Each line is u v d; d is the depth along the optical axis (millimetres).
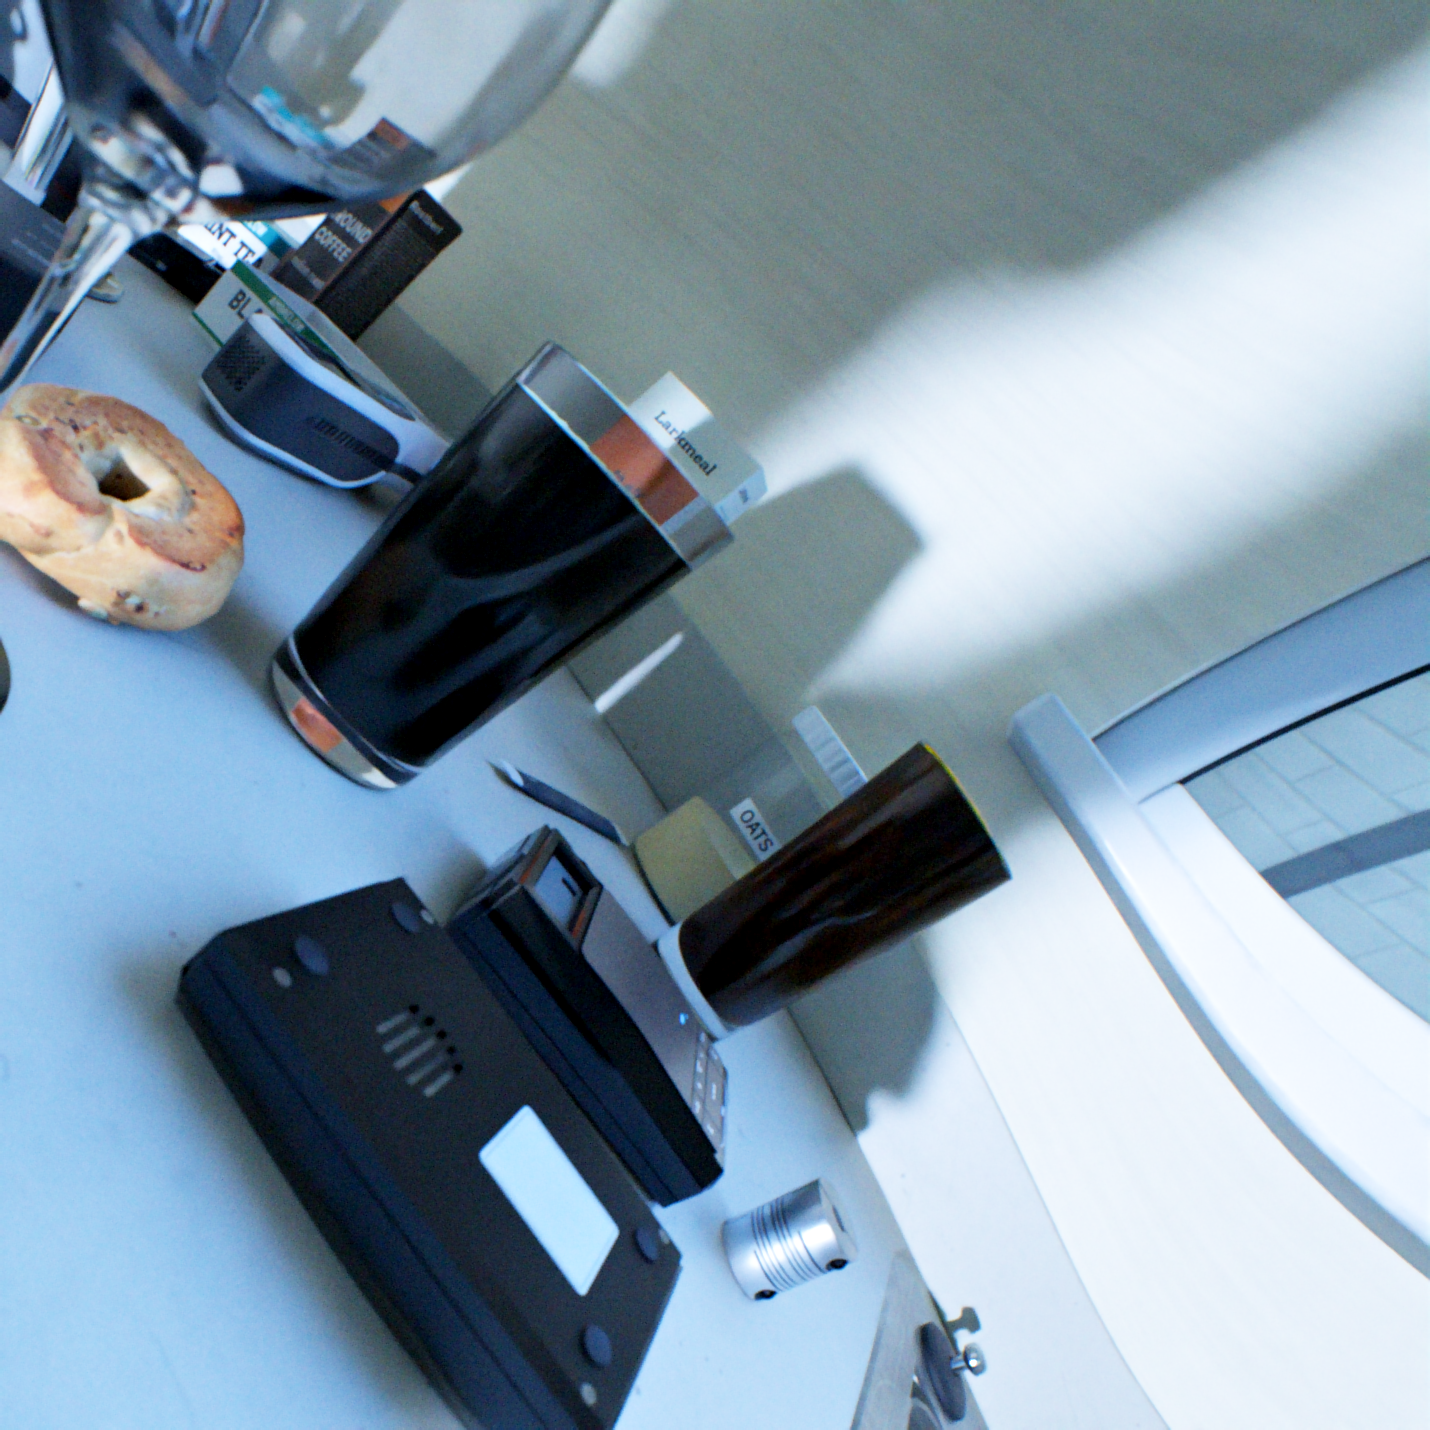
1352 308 335
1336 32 342
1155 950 361
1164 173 363
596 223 541
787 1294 302
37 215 260
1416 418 327
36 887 162
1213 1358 379
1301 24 347
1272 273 346
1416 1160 303
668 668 551
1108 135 373
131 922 174
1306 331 341
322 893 226
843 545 478
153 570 207
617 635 571
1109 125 373
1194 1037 377
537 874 252
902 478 445
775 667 520
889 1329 365
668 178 502
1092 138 376
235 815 218
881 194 426
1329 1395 357
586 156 536
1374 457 331
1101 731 421
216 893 197
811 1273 262
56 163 337
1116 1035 403
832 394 463
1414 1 335
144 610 217
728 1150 328
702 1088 263
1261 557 348
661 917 423
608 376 560
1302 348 341
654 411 372
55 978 154
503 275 598
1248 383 348
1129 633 380
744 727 523
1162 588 369
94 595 210
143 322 425
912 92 416
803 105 447
